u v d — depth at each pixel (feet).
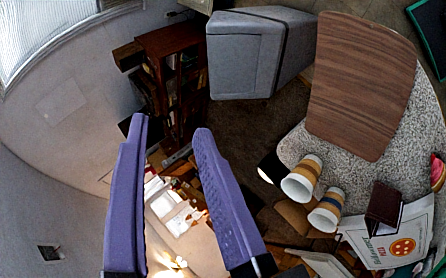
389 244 0.843
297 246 10.212
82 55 3.257
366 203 1.120
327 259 3.249
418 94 0.440
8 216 1.029
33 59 1.932
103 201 9.459
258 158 7.603
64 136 4.428
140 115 0.337
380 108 0.708
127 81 5.280
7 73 1.210
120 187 0.193
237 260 0.199
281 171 5.251
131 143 0.263
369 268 1.188
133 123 0.310
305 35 2.214
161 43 3.939
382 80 0.618
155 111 5.336
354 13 1.972
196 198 12.420
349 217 1.347
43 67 2.402
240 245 0.207
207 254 17.564
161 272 8.760
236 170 10.140
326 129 1.113
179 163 10.248
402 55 0.426
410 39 1.157
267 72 2.108
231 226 0.230
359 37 0.596
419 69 0.359
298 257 4.488
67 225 3.994
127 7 3.194
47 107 3.217
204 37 4.388
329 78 0.889
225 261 0.222
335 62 0.799
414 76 0.420
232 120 7.389
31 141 3.157
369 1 1.501
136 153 0.252
